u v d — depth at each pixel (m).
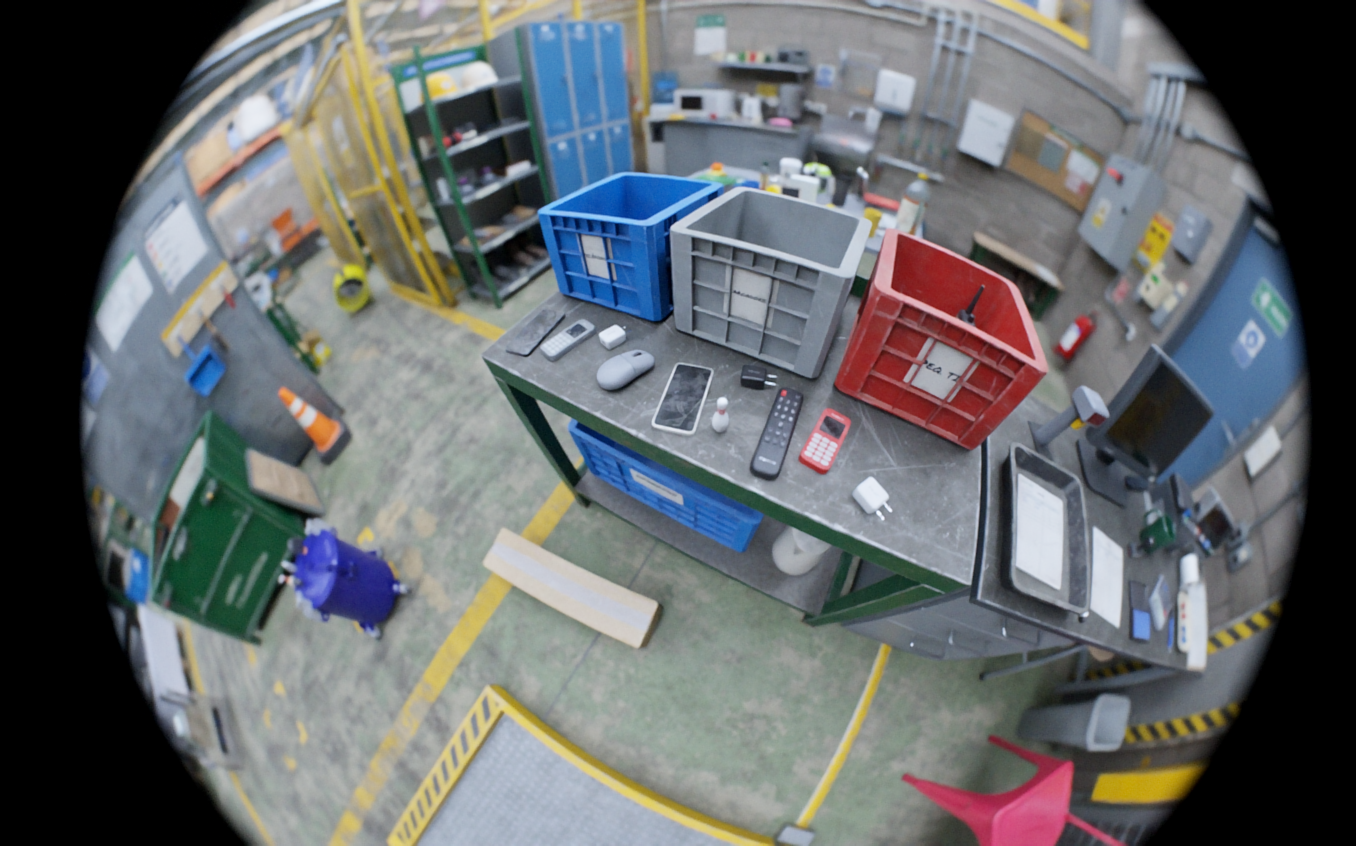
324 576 0.679
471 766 0.653
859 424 0.551
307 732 0.504
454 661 0.907
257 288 1.509
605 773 0.690
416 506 1.261
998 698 0.764
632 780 0.728
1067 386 1.719
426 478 1.347
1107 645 0.281
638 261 0.583
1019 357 0.347
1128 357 1.066
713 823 0.606
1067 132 1.078
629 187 0.760
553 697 0.882
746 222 0.703
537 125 1.575
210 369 0.599
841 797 0.659
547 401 0.638
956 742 0.702
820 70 1.907
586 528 1.249
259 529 0.752
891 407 0.552
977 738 0.688
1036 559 0.411
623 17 1.982
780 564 0.965
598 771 0.687
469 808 0.545
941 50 1.259
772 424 0.530
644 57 2.297
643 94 2.649
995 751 0.630
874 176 2.412
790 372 0.618
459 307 2.157
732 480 0.494
